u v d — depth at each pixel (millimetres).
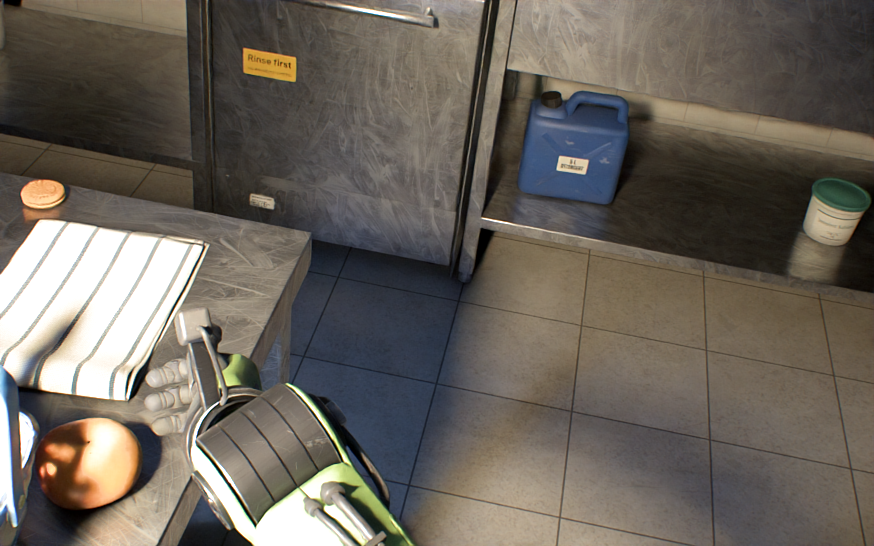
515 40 2178
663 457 2193
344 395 2237
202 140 2496
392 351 2364
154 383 781
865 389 2437
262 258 1113
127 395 922
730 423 2297
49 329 983
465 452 2144
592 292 2620
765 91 2146
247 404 585
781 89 2137
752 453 2231
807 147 2947
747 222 2583
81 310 1008
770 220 2602
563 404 2288
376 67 2281
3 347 945
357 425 2171
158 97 2757
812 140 2932
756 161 2832
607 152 2475
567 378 2356
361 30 2236
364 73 2295
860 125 2152
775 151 2888
